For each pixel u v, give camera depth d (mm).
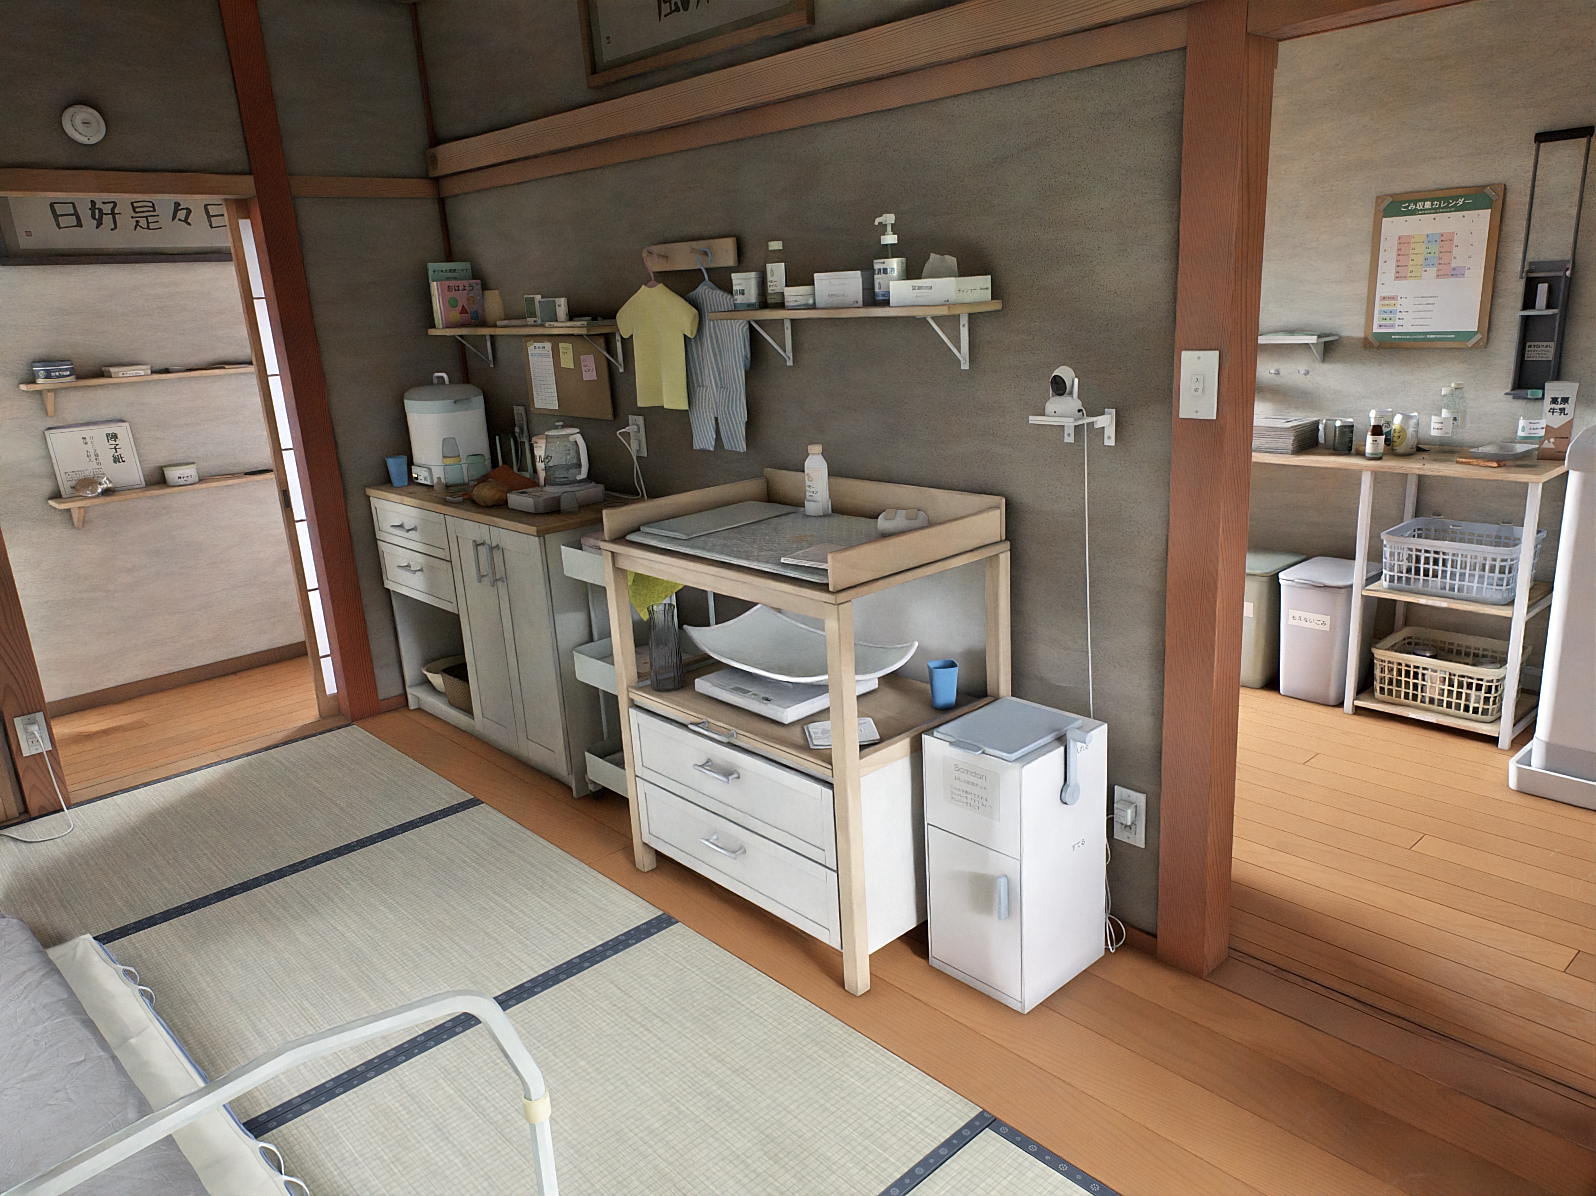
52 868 3111
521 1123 2046
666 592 2876
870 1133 1972
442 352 4068
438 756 3699
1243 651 3853
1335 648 3621
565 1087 2130
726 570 2336
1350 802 3043
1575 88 3163
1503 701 3278
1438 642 3674
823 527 2583
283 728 4017
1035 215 2239
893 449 2660
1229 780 2275
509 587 3310
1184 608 2174
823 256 2687
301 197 3674
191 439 4439
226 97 3490
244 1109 2131
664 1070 2159
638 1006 2354
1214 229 1968
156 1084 2082
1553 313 3243
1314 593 3620
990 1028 2221
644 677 2792
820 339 2757
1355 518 3841
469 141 3667
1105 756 2306
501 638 3415
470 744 3782
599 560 2937
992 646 2490
